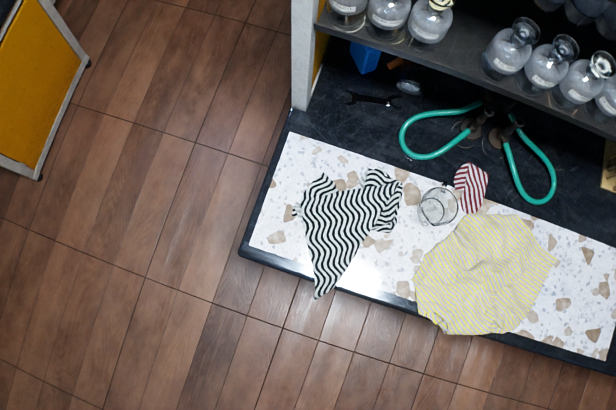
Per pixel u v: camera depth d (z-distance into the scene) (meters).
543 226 1.182
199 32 2.125
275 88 2.084
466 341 1.933
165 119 2.067
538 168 1.206
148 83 2.091
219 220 2.005
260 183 2.026
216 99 2.078
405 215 1.186
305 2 0.787
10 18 1.332
